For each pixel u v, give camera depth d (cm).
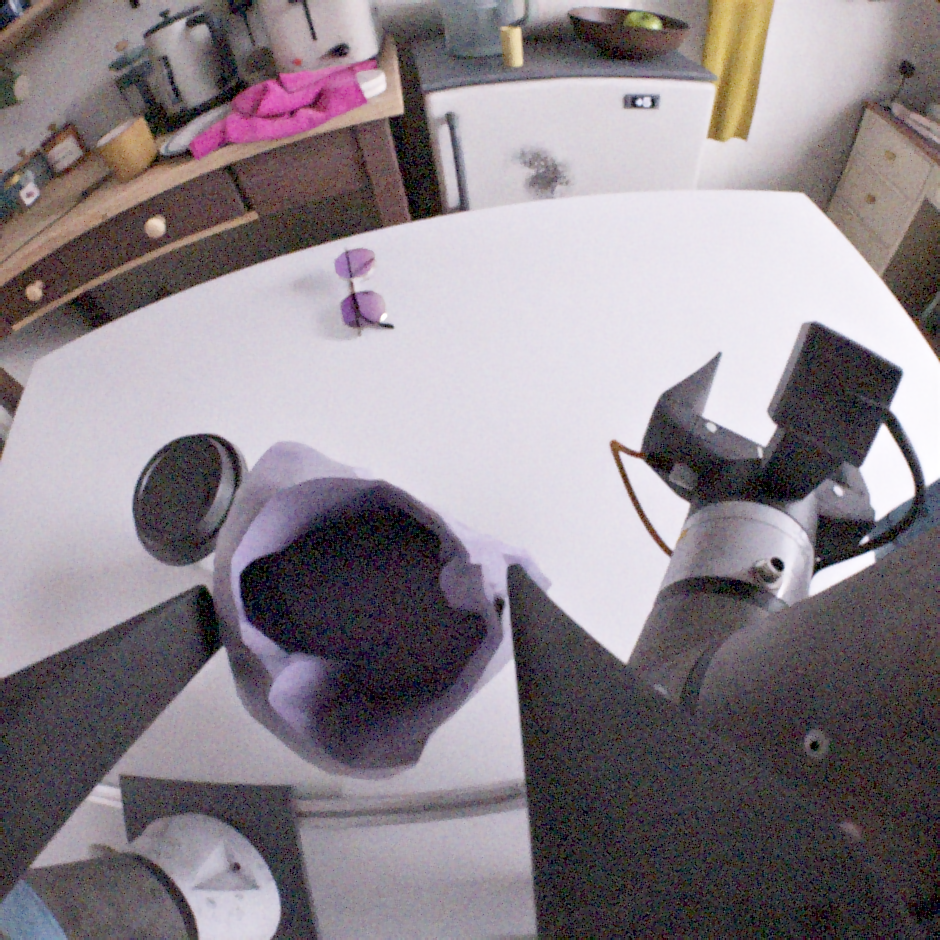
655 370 44.1
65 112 62.8
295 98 49.5
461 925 25.0
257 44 67.9
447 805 28.2
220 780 31.1
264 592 13.8
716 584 14.9
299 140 54.7
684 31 46.4
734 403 41.7
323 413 45.8
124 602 38.9
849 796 5.5
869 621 6.4
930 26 47.4
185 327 55.3
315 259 57.6
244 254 119.0
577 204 57.5
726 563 15.3
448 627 14.1
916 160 71.8
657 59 54.5
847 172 100.8
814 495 18.9
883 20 53.7
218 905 19.7
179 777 31.2
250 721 33.3
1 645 37.4
